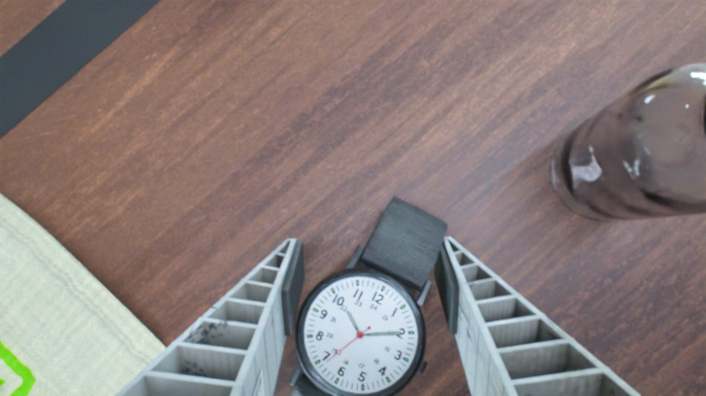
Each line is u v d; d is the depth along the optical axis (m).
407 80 0.199
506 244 0.188
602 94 0.191
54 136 0.212
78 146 0.211
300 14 0.207
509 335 0.107
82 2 0.218
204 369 0.100
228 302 0.118
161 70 0.211
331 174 0.198
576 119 0.191
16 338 0.193
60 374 0.190
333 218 0.196
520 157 0.191
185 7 0.213
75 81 0.214
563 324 0.183
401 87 0.199
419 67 0.200
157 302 0.200
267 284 0.126
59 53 0.216
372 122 0.199
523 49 0.196
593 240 0.185
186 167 0.205
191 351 0.100
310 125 0.201
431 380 0.185
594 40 0.194
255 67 0.207
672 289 0.181
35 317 0.193
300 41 0.206
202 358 0.099
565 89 0.193
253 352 0.097
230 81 0.207
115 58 0.214
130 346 0.189
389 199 0.195
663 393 0.177
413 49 0.201
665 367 0.178
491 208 0.190
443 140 0.195
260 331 0.104
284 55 0.206
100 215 0.206
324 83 0.203
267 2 0.209
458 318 0.128
